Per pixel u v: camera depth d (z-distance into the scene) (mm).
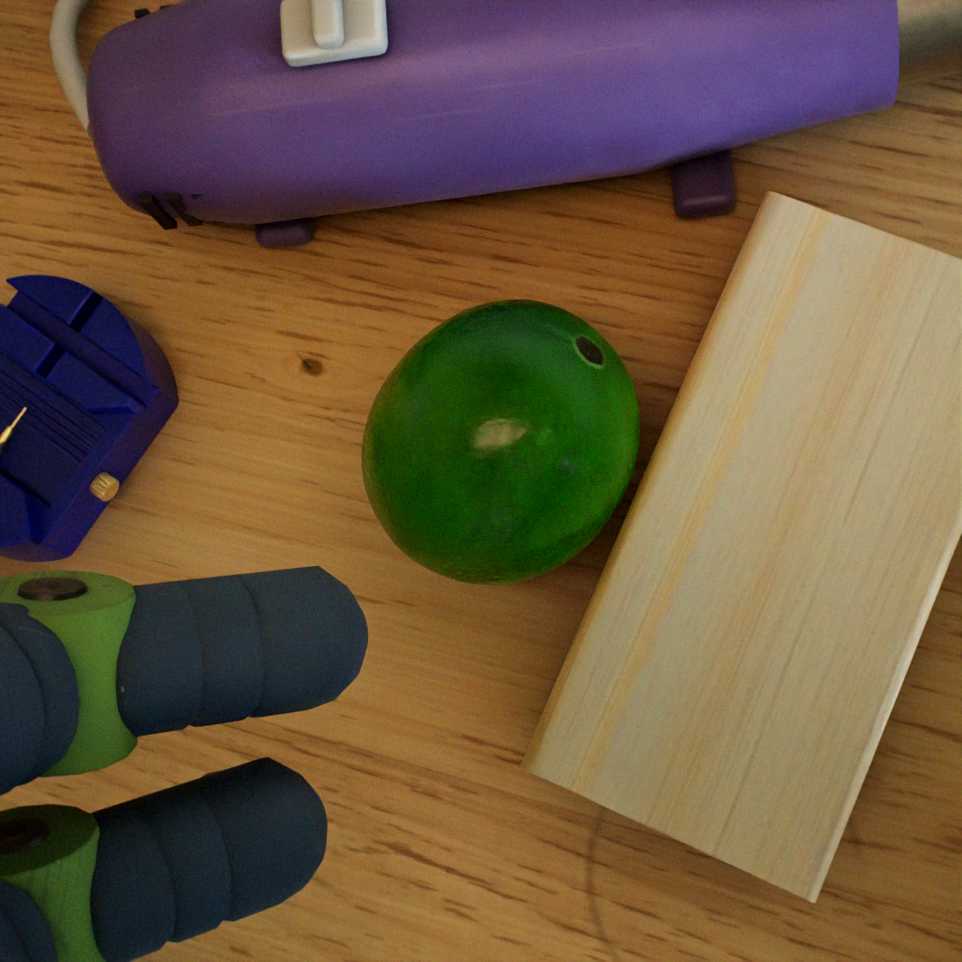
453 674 347
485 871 337
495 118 323
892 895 323
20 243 385
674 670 309
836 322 318
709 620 310
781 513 312
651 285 358
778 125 331
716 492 315
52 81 393
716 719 306
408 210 371
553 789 338
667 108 321
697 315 355
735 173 360
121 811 140
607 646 312
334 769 346
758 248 324
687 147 332
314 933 340
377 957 337
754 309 322
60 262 382
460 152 329
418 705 346
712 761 304
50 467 356
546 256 363
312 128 327
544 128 324
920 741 329
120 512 366
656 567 314
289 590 147
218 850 140
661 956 328
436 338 311
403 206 371
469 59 319
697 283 356
